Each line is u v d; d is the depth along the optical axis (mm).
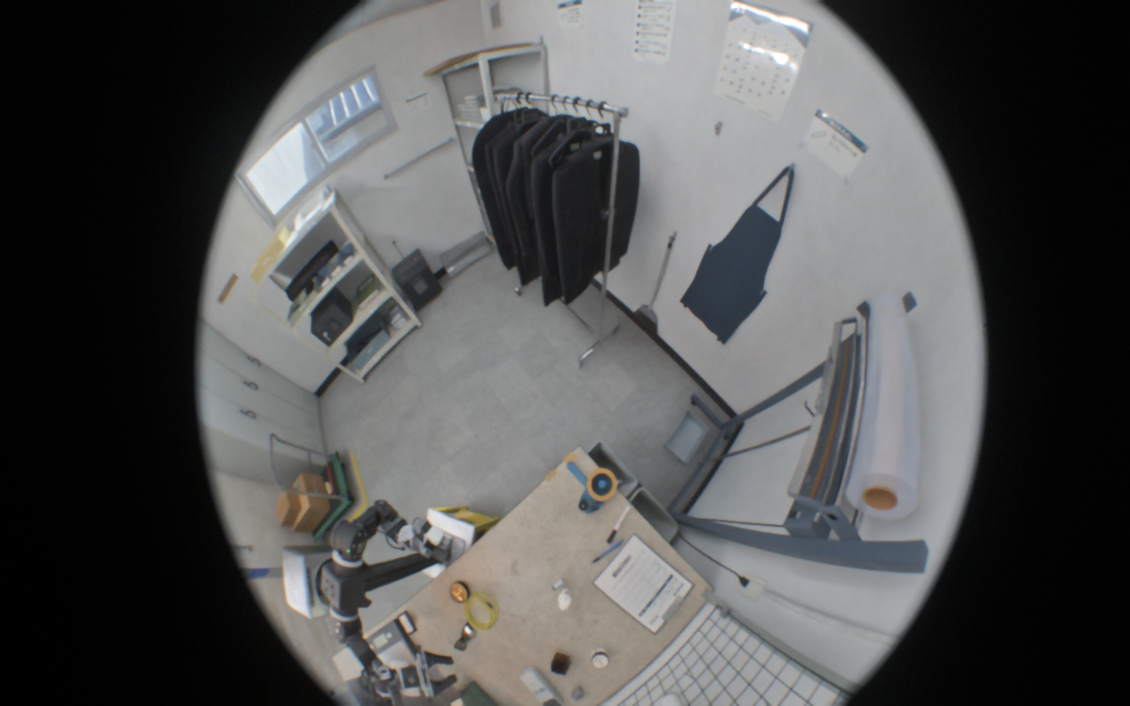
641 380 1926
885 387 268
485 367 1948
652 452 1689
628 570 675
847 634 148
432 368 1931
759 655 284
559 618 597
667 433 1748
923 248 271
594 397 1861
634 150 873
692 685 335
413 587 1151
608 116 1013
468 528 1037
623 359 2002
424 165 1482
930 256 255
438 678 372
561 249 997
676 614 595
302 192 772
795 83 350
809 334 894
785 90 394
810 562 382
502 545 701
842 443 403
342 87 540
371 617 935
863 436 278
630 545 713
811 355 933
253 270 534
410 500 1446
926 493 157
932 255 246
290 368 1277
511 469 1616
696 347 1690
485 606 589
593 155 750
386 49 568
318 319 1209
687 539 1135
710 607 576
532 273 1746
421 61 819
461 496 1506
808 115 395
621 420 1789
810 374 835
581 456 848
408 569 629
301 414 1319
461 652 494
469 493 1521
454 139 1473
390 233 1631
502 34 886
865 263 511
